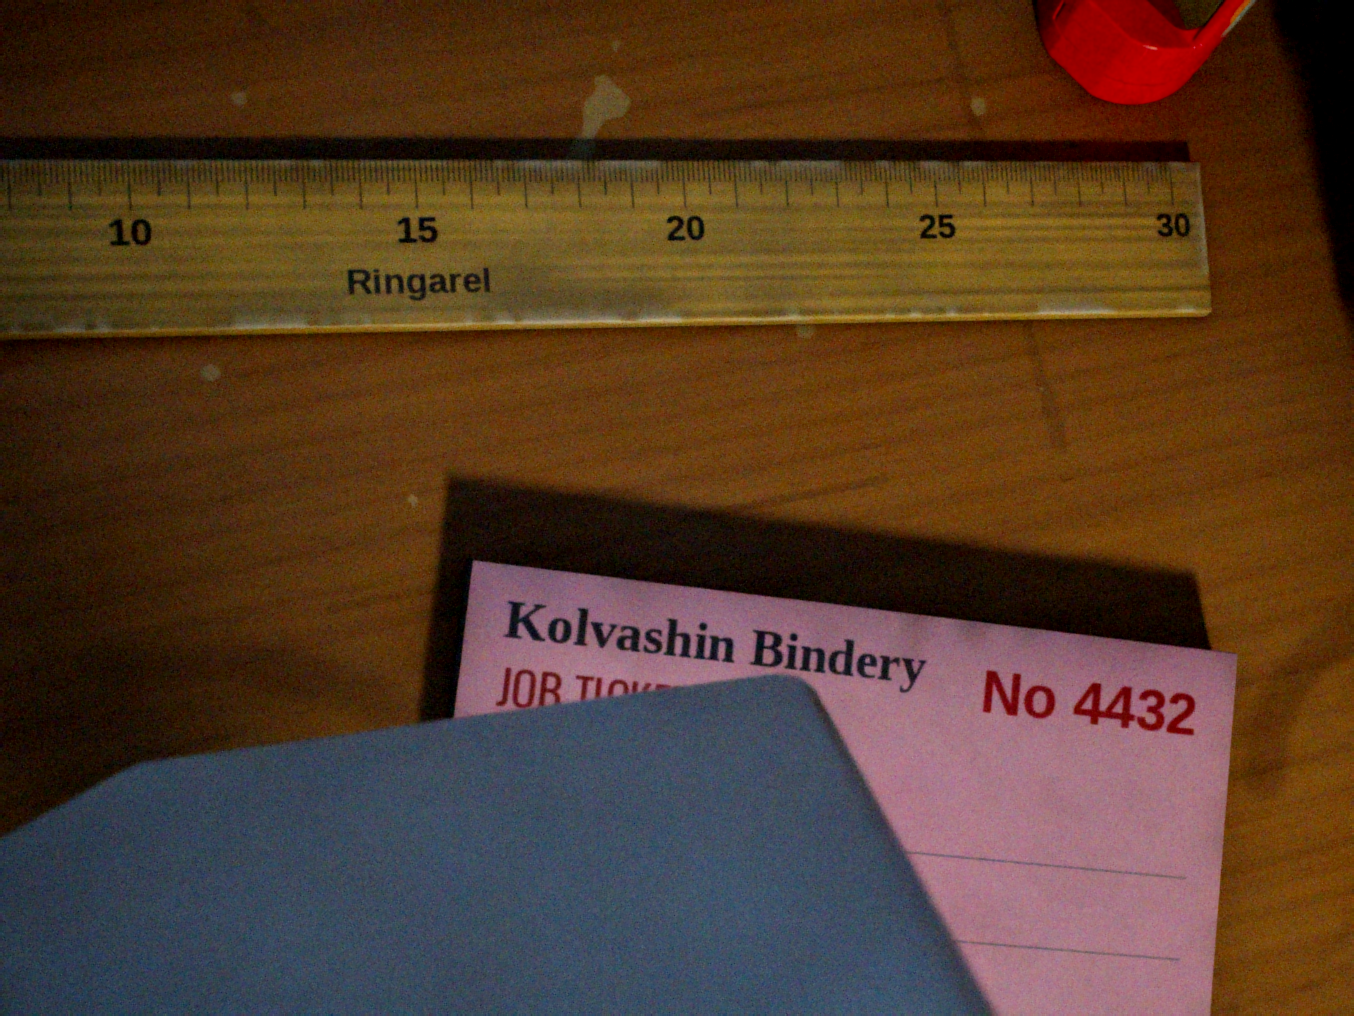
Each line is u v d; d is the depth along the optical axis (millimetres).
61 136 180
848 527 195
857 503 196
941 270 197
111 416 179
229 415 182
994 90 203
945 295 196
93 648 177
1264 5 211
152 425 180
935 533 197
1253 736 204
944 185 197
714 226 191
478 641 177
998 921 187
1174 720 193
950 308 197
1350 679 207
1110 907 190
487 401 188
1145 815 191
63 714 176
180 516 180
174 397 181
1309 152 211
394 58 188
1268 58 211
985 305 197
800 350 195
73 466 178
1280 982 203
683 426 192
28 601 176
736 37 196
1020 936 187
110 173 178
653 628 181
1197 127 208
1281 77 211
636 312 189
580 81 192
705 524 192
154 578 179
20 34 180
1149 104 207
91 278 177
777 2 198
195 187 180
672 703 58
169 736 178
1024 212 199
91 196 177
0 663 175
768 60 197
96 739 177
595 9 193
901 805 185
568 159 191
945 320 198
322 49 186
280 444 183
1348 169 212
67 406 178
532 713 61
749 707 55
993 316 198
